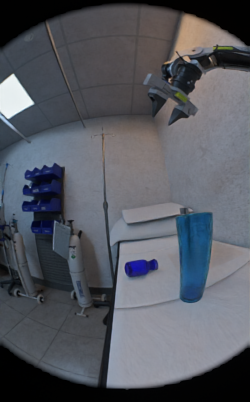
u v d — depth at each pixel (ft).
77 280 2.492
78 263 2.643
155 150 4.168
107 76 2.381
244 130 0.820
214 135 1.473
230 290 0.417
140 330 0.340
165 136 3.661
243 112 0.699
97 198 3.835
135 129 4.312
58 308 2.083
